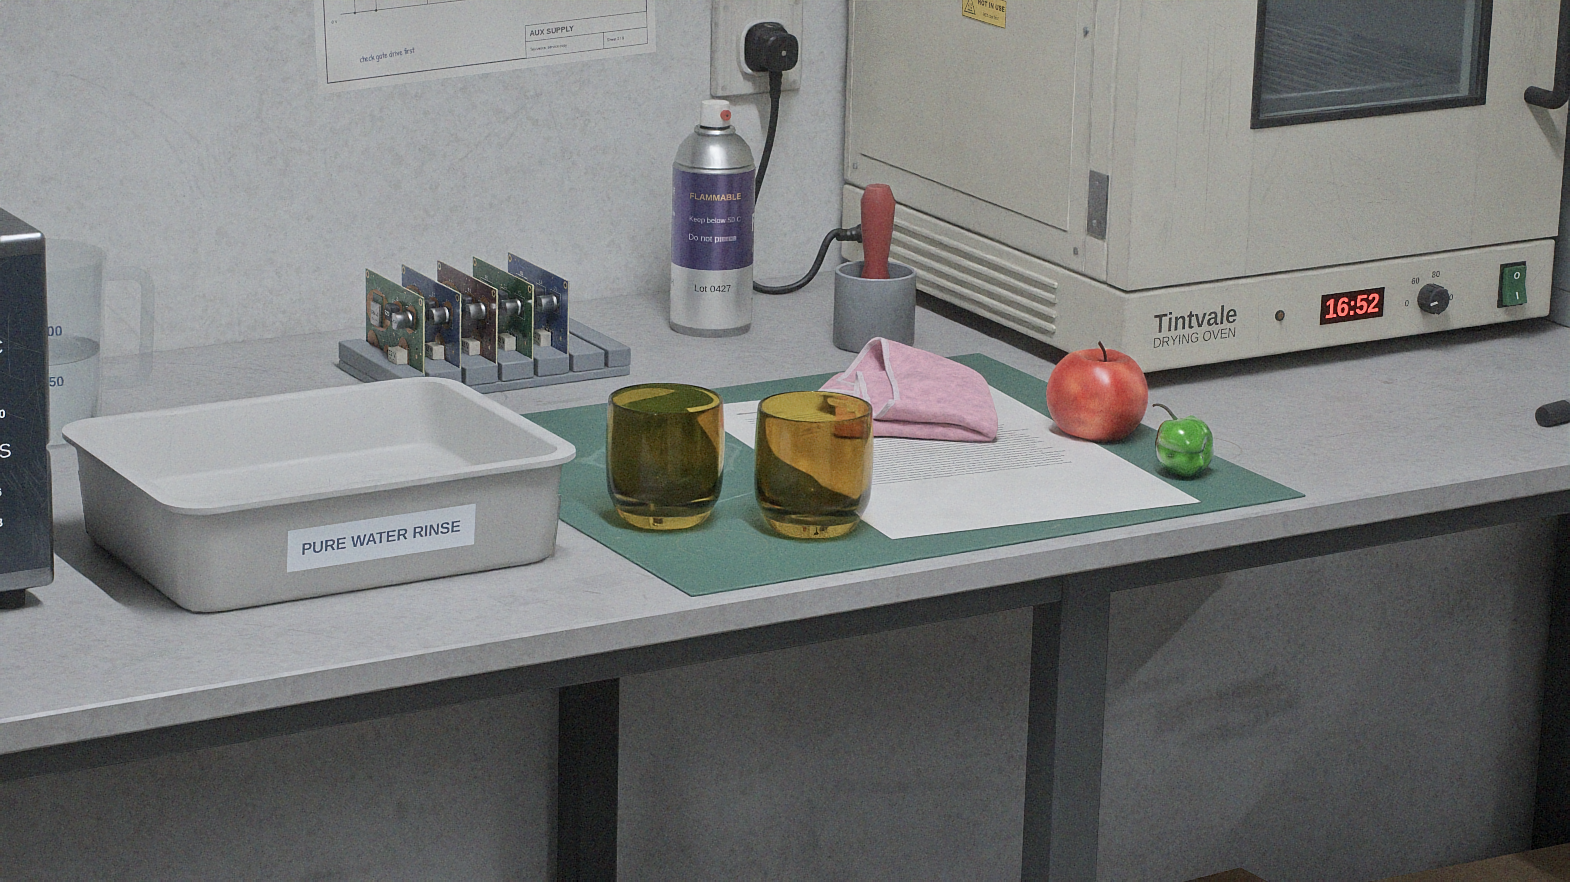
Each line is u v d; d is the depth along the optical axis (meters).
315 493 2.502
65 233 3.030
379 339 3.035
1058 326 3.096
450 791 3.426
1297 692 3.890
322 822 3.369
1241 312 3.073
